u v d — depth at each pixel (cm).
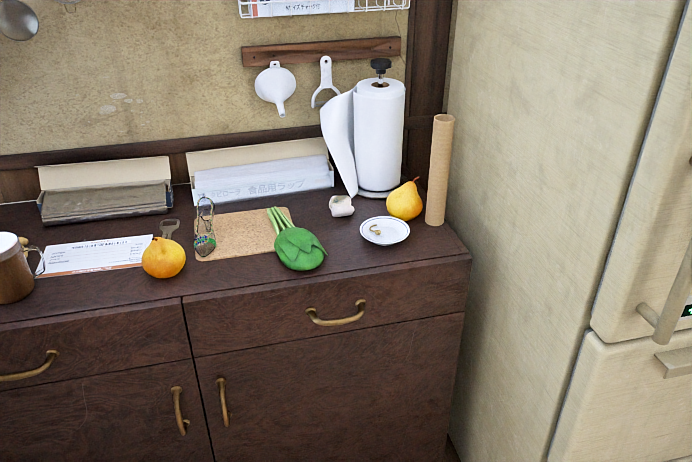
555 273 102.2
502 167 116.3
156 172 130.7
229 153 133.6
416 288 113.8
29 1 111.7
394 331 118.9
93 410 110.7
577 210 93.3
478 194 129.0
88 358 103.7
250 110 134.1
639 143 79.1
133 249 115.7
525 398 119.9
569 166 93.8
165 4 117.7
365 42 130.0
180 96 128.5
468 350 147.3
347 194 134.7
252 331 109.6
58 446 113.5
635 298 86.4
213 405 117.8
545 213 102.8
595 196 88.2
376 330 117.5
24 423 108.3
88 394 108.2
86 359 103.7
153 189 127.4
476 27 119.3
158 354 107.1
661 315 82.2
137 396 111.5
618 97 80.3
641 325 90.3
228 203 131.4
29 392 104.6
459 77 130.7
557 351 105.1
